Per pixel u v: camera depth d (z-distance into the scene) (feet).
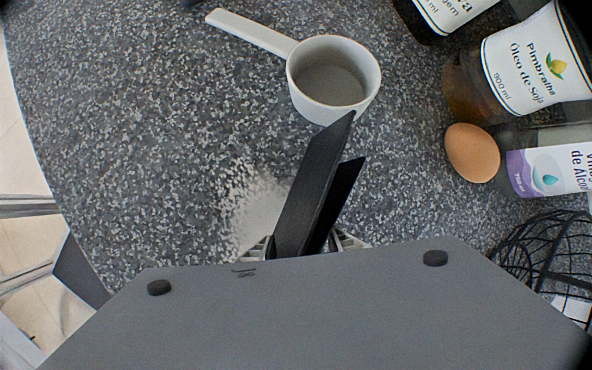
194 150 0.644
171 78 0.633
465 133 0.663
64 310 3.100
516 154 0.678
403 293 0.168
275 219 0.676
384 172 0.730
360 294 0.177
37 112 0.560
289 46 0.594
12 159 2.944
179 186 0.638
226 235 0.657
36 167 3.044
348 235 0.470
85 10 0.578
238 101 0.663
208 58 0.649
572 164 0.489
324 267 0.227
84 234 0.591
